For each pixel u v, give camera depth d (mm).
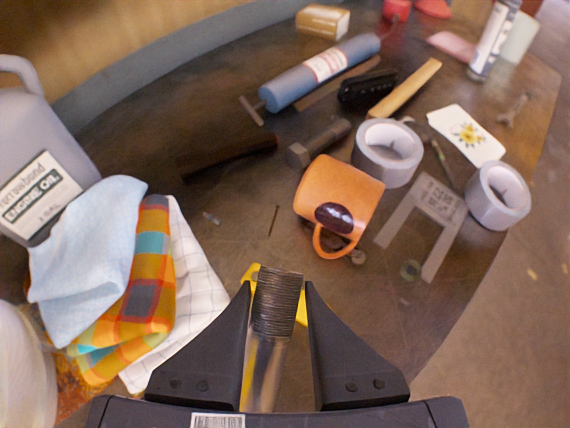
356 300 335
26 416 204
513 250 1247
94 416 71
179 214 382
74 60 433
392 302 332
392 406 83
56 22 352
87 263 303
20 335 253
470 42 685
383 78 478
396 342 308
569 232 1279
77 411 259
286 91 460
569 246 1234
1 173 251
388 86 489
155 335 273
